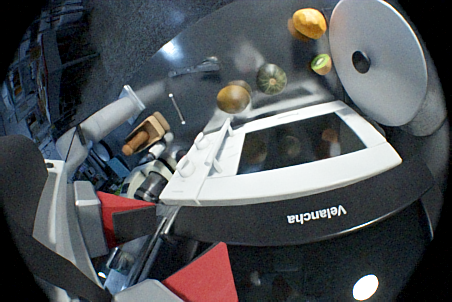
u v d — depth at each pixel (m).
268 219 0.124
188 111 0.424
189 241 0.141
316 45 0.215
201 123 0.439
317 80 0.267
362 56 0.103
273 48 0.256
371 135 0.135
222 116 0.406
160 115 0.460
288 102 0.328
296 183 0.158
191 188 0.247
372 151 0.117
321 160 0.164
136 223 0.052
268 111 0.359
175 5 0.707
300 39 0.221
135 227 0.051
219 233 0.136
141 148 0.583
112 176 1.032
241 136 0.327
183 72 0.340
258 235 0.114
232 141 0.326
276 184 0.173
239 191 0.193
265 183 0.184
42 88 0.523
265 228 0.117
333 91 0.266
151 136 0.530
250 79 0.320
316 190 0.140
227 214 0.154
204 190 0.227
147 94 0.418
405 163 0.053
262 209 0.137
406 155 0.125
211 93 0.370
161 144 0.528
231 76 0.327
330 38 0.178
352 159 0.133
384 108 0.118
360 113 0.262
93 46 0.994
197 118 0.432
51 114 0.964
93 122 0.296
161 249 0.143
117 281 0.102
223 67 0.317
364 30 0.075
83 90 1.537
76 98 1.629
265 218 0.126
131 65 1.142
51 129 2.278
